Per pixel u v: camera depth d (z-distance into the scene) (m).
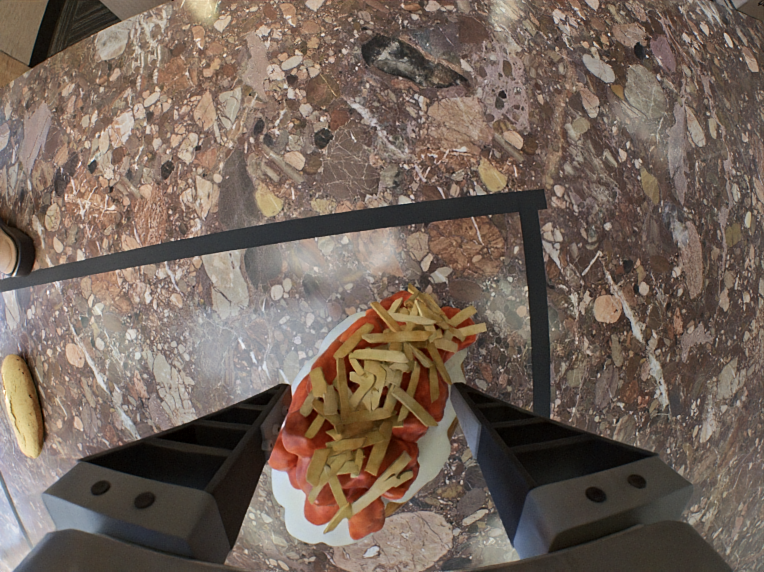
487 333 0.216
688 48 0.215
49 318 0.220
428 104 0.217
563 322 0.216
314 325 0.217
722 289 0.214
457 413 0.106
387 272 0.217
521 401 0.216
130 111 0.220
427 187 0.217
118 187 0.220
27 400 0.205
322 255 0.218
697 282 0.215
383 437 0.093
